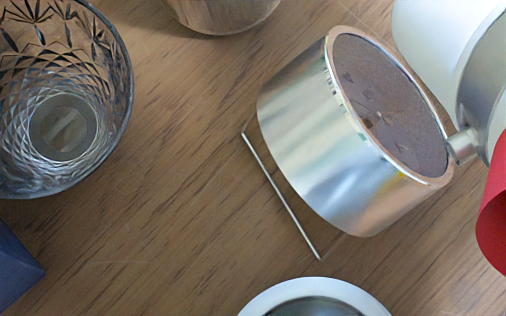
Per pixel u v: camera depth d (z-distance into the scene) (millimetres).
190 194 669
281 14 688
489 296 658
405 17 513
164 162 673
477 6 492
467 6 495
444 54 494
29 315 657
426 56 503
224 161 673
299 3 690
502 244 473
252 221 666
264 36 686
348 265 662
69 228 666
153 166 672
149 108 678
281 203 668
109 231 666
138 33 687
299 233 665
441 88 496
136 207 668
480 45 472
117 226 666
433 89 504
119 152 674
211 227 666
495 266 467
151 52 685
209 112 678
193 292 659
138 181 671
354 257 663
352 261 662
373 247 664
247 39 686
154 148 674
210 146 674
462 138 481
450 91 486
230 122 677
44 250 664
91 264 662
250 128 676
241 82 681
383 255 663
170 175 671
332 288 539
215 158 673
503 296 658
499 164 448
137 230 666
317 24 687
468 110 477
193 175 671
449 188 669
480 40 474
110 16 689
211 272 661
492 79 465
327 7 689
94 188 670
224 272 661
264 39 686
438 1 503
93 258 663
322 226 666
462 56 478
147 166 672
